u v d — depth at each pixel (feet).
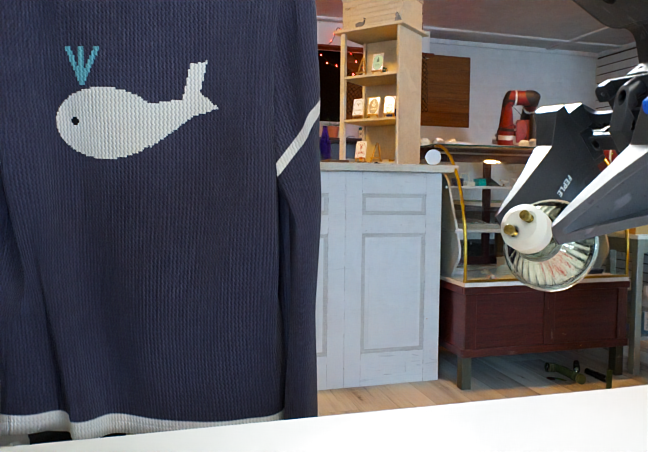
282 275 2.907
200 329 2.567
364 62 9.721
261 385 2.610
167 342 2.576
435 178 9.437
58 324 2.512
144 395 2.617
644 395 1.663
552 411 1.534
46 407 2.575
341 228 9.032
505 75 16.910
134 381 2.624
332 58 15.398
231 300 2.529
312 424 1.432
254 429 1.398
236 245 2.502
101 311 2.634
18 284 2.514
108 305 2.621
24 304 2.478
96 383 2.624
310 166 2.507
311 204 2.487
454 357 10.911
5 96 2.405
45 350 2.555
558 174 1.122
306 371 2.506
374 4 9.401
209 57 2.518
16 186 2.429
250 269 2.518
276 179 2.520
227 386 2.582
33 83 2.483
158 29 2.475
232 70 2.495
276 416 2.673
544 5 13.184
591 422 1.465
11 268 2.550
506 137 13.438
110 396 2.660
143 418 2.638
